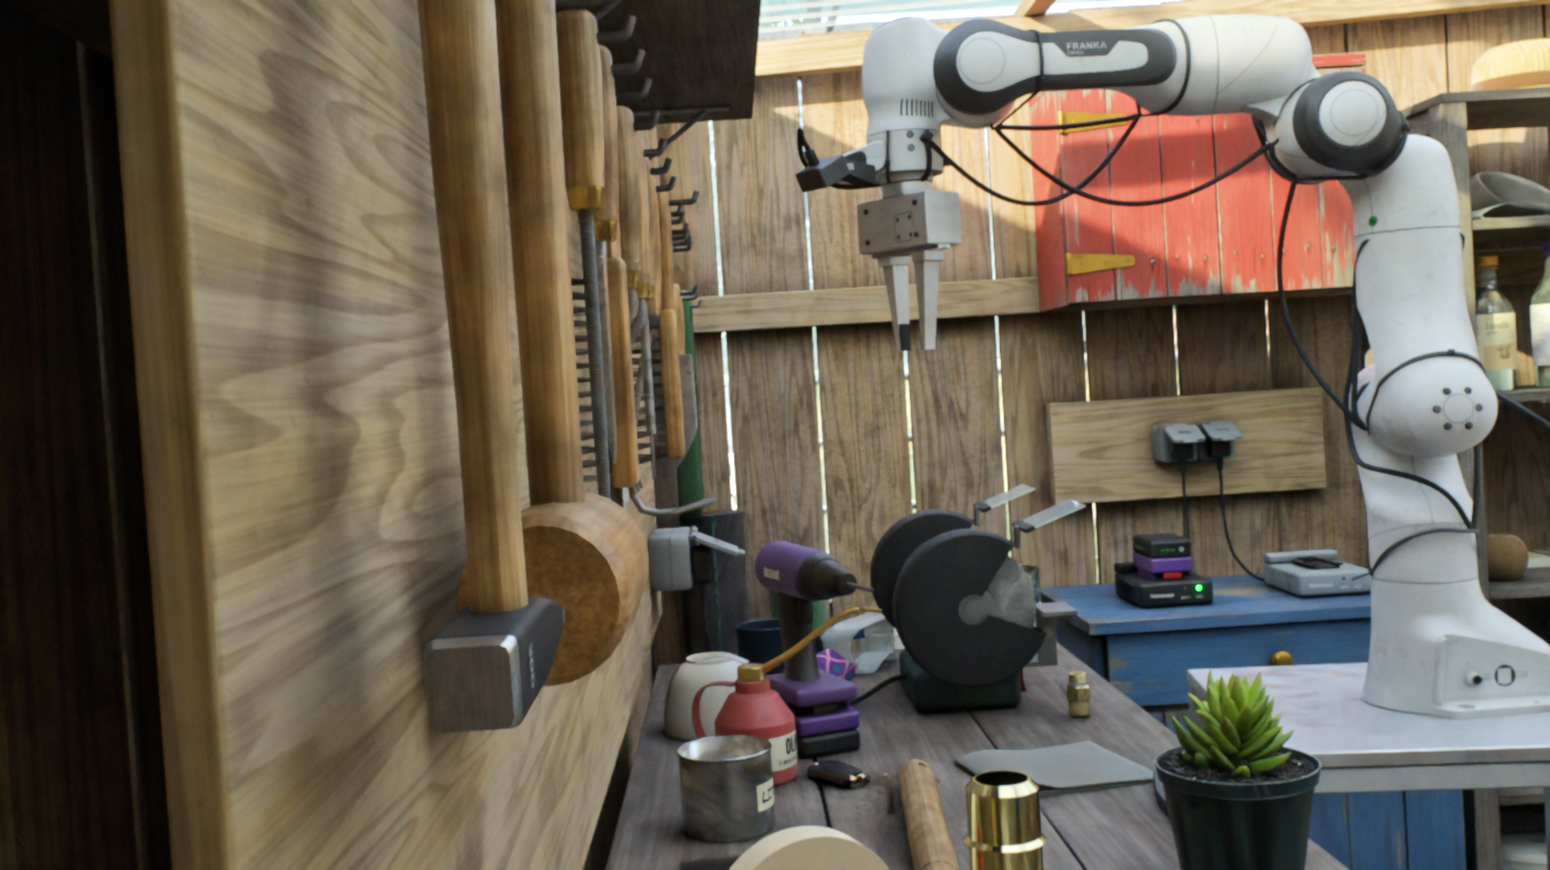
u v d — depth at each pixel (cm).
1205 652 237.0
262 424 36.7
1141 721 160.6
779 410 278.9
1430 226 152.1
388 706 47.7
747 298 273.6
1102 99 250.3
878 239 163.5
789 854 86.1
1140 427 276.2
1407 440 150.0
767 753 129.2
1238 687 104.1
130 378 43.3
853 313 274.2
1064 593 267.4
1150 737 153.5
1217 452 268.5
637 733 226.7
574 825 94.2
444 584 57.9
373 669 46.1
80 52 41.9
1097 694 175.1
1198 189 159.1
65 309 39.4
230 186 35.4
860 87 277.6
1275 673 176.6
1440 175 152.7
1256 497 281.8
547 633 44.2
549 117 57.3
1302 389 276.9
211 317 33.5
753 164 277.5
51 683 37.3
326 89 44.8
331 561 42.1
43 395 37.8
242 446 35.1
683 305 242.1
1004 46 149.5
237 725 33.6
